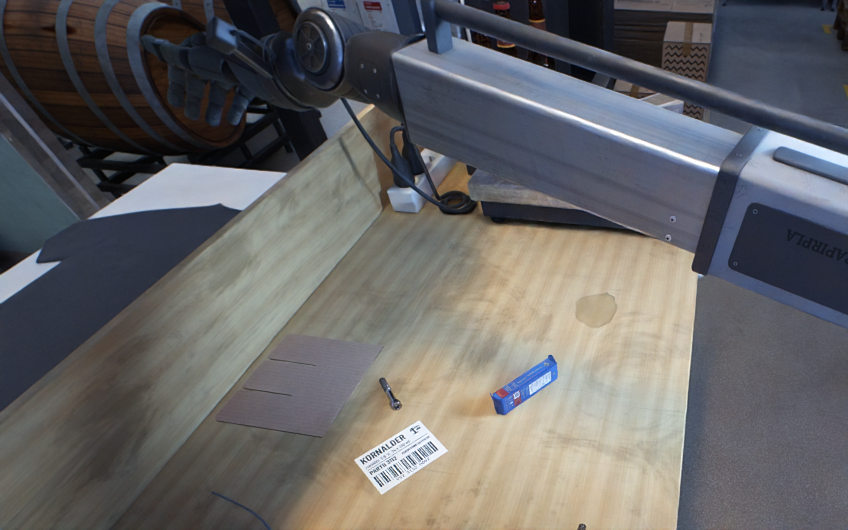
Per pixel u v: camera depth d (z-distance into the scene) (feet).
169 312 2.026
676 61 8.828
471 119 1.411
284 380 2.380
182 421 2.144
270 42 1.599
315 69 1.515
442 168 3.590
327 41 1.476
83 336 3.031
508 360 2.484
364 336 2.586
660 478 2.061
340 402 2.296
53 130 8.049
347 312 2.705
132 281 3.374
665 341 2.579
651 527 1.923
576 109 1.304
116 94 7.270
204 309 2.177
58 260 3.529
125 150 8.309
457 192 3.390
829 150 1.270
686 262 3.018
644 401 2.323
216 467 2.078
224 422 2.227
